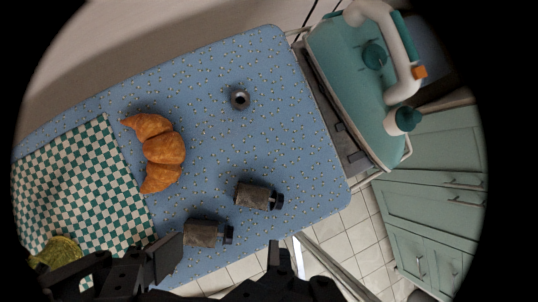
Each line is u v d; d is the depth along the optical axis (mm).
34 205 319
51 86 467
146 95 333
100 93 326
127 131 333
